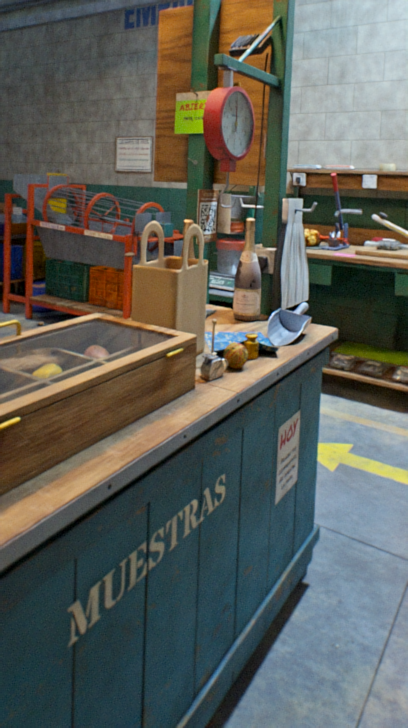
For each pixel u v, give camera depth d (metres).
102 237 4.204
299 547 1.609
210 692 1.160
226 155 1.557
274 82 1.806
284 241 1.795
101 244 4.318
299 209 1.853
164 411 1.034
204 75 2.069
